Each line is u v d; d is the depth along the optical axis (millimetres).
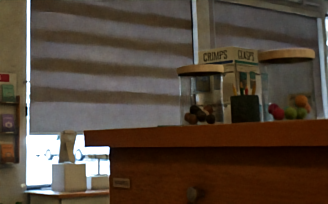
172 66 6641
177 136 1281
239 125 1143
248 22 7493
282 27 7873
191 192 1242
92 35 6066
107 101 6055
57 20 5849
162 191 1363
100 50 6098
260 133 1101
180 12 6833
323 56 8243
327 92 8162
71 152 5351
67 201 4974
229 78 3841
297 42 8011
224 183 1212
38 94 5605
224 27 7221
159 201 1368
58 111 5706
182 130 1270
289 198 1083
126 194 1469
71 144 5398
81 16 6022
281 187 1099
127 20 6361
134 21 6415
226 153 1215
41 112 5597
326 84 8175
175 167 1334
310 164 1053
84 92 5908
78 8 6014
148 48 6474
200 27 6914
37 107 5580
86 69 5963
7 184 5253
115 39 6229
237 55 3874
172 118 6529
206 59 3996
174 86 6614
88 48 6015
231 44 7252
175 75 6645
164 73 6555
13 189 5279
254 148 1157
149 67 6442
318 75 8176
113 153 1525
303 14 8098
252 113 1239
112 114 6069
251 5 7499
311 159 1052
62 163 5291
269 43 7670
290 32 7956
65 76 5808
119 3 6333
